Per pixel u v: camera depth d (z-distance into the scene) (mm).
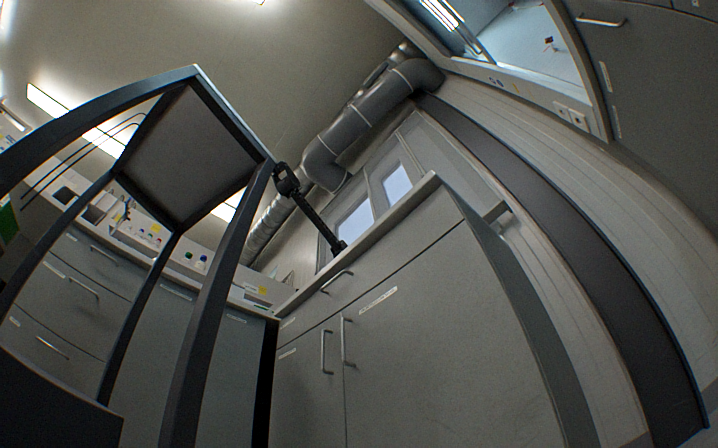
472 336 363
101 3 1430
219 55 2275
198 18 1947
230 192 645
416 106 2159
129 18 1711
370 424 412
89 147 2684
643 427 183
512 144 1069
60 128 156
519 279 549
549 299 647
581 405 303
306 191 3016
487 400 279
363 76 2576
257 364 873
